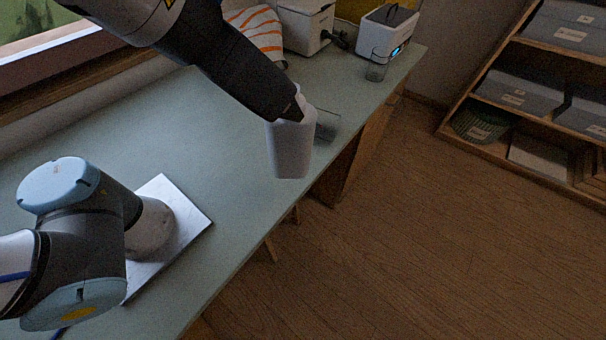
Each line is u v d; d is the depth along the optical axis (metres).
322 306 1.157
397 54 0.858
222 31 0.145
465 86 1.769
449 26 1.593
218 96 0.732
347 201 1.502
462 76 1.751
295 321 1.120
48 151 0.596
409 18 0.783
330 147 0.609
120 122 0.660
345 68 0.828
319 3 0.763
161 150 0.600
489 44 1.524
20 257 0.212
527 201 1.509
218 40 0.145
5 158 0.582
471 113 1.572
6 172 0.557
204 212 0.499
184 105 0.705
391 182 1.590
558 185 1.480
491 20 1.439
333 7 0.809
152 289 0.411
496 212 1.462
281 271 1.252
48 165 0.306
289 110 0.208
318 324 1.113
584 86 1.296
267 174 0.558
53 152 0.595
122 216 0.337
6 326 0.379
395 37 0.751
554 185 1.522
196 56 0.145
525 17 1.074
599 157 1.394
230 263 0.438
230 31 0.142
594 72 1.301
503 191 1.552
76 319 0.262
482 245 1.339
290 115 0.226
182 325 0.381
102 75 0.662
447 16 1.563
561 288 1.210
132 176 0.552
